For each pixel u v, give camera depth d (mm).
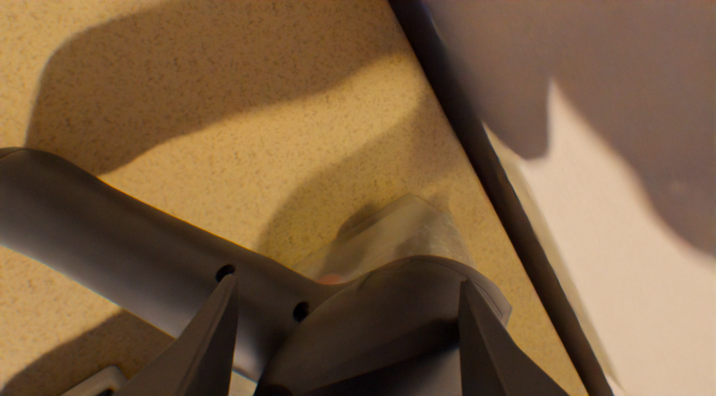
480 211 265
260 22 222
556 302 320
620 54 163
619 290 246
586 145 204
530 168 254
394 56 242
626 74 166
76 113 205
